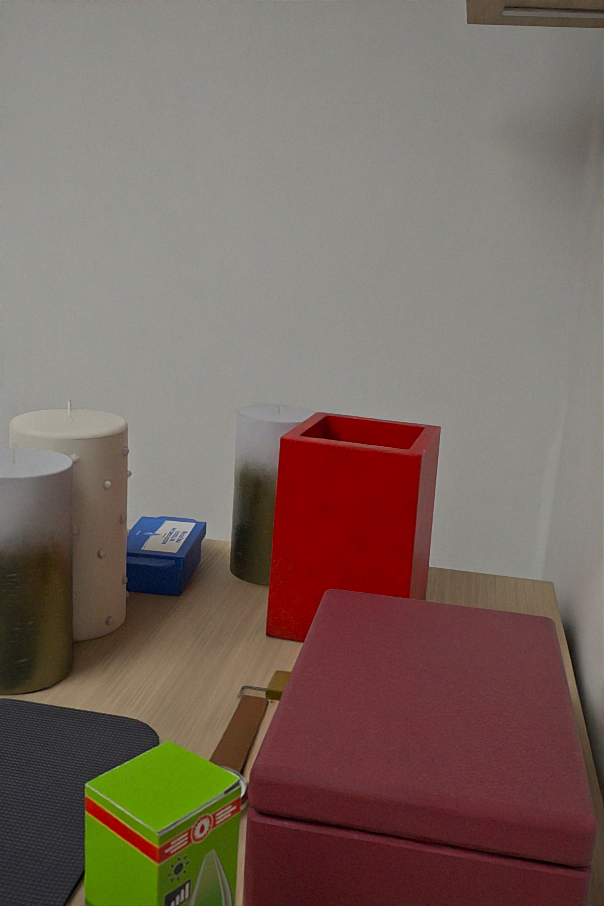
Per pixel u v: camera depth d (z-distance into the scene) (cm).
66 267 100.5
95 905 30.6
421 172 91.5
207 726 53.4
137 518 106.4
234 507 75.0
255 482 72.5
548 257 91.3
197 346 100.1
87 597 62.1
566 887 35.1
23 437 59.3
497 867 35.5
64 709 53.5
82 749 49.8
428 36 88.4
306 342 97.8
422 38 88.5
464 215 91.8
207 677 59.1
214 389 100.9
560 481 92.0
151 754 31.7
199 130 94.4
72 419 62.4
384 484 60.4
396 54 89.3
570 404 90.7
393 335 96.0
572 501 81.8
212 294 98.3
